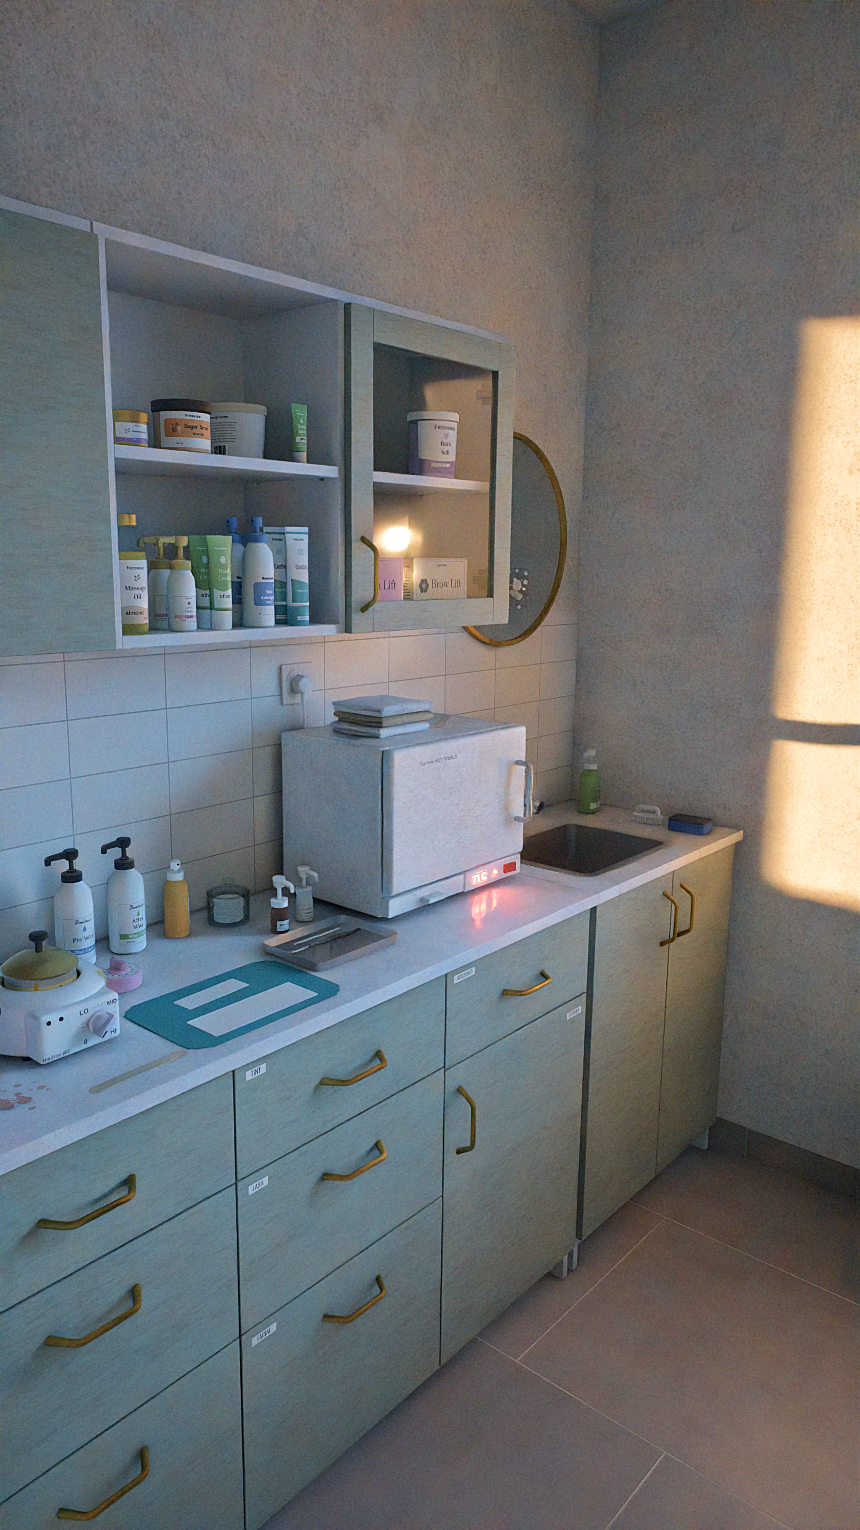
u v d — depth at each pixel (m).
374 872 1.958
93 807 1.832
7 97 1.569
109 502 1.475
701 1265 2.393
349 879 2.005
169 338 1.823
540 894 2.157
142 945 1.820
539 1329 2.188
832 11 2.305
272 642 2.093
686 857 2.461
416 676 2.439
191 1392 1.495
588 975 2.233
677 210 2.594
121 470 1.732
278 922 1.905
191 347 1.859
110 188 1.713
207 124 1.834
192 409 1.592
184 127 1.801
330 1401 1.738
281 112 1.950
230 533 1.783
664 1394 2.022
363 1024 1.674
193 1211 1.452
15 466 1.365
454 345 1.981
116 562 1.518
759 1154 2.793
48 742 1.750
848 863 2.541
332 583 1.874
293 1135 1.585
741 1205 2.617
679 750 2.793
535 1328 2.191
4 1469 1.275
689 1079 2.674
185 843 1.995
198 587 1.718
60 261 1.374
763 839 2.674
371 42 2.093
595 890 2.187
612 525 2.831
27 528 1.388
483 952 1.881
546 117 2.544
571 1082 2.212
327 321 1.796
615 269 2.723
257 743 2.098
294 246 2.014
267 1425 1.627
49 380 1.384
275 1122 1.552
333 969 1.753
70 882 1.714
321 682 2.210
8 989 1.442
